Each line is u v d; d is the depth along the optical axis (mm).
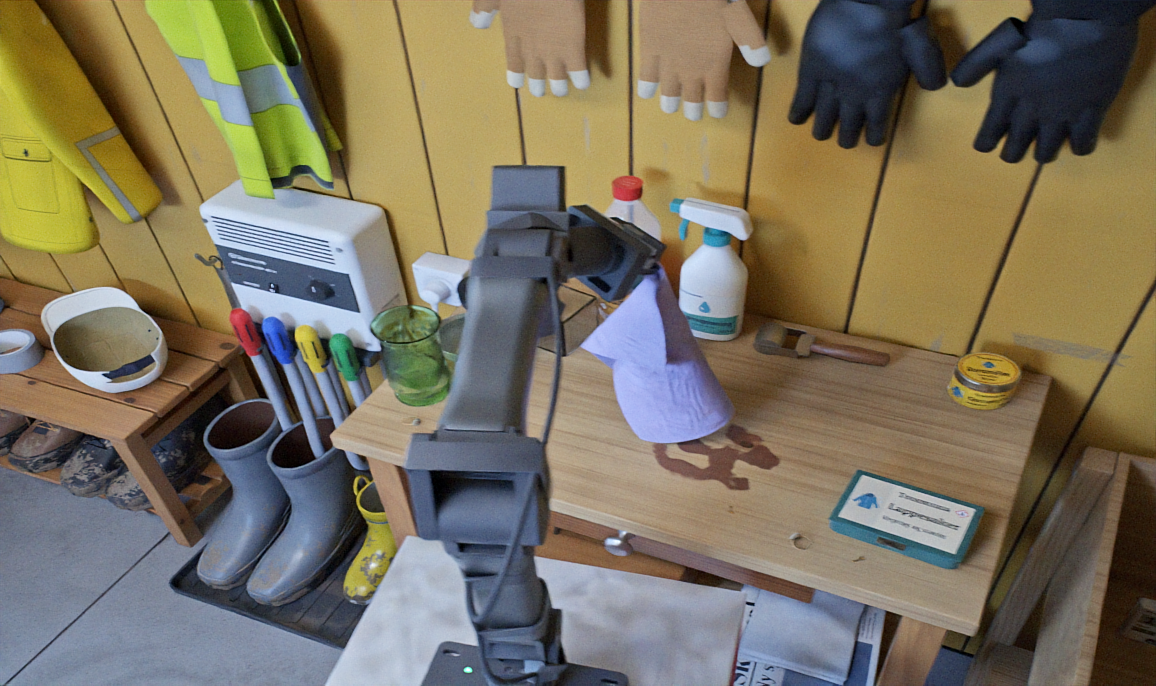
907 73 1143
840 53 1088
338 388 1994
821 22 1079
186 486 2213
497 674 1018
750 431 1317
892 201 1267
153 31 1551
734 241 1413
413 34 1362
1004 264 1280
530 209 930
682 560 1284
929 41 1049
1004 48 1020
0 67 1451
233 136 1491
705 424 1267
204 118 1654
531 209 930
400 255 1722
